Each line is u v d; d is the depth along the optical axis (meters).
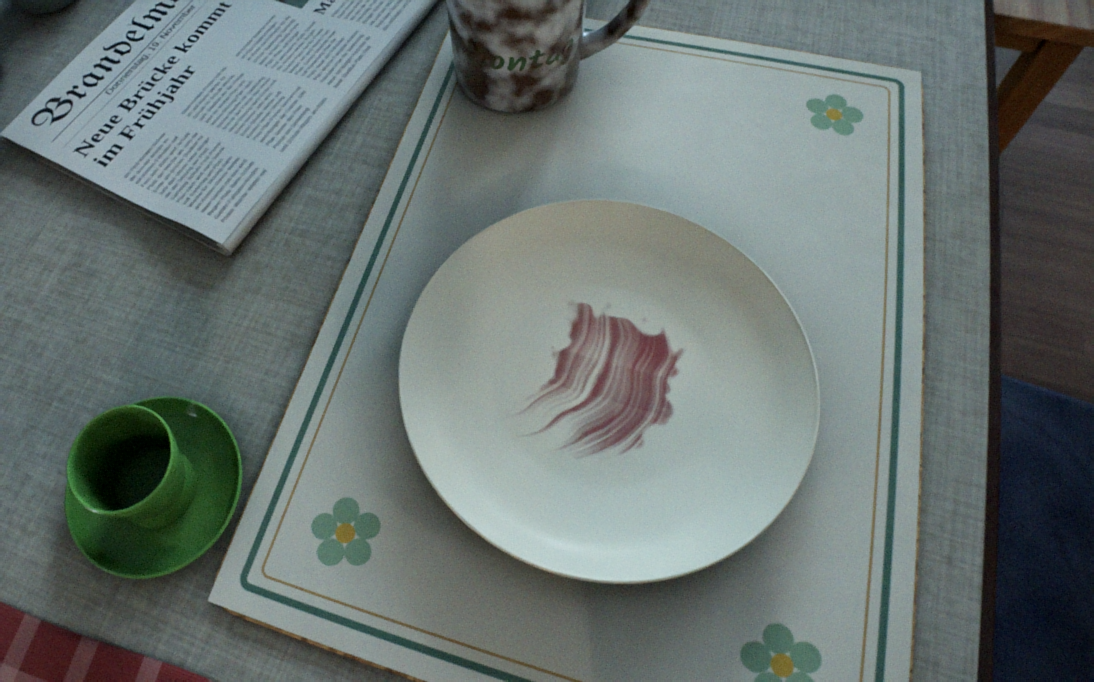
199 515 0.365
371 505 0.356
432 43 0.508
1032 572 0.543
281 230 0.446
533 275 0.396
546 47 0.417
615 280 0.391
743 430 0.342
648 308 0.382
